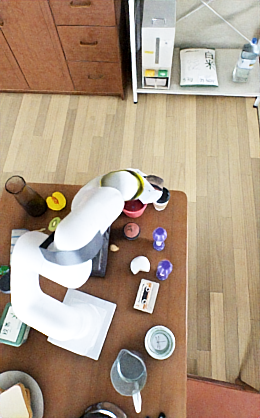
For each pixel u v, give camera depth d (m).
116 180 0.689
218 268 1.695
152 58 1.797
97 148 2.032
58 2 1.514
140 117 2.118
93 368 0.906
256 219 1.798
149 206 1.102
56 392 0.885
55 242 0.539
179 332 0.936
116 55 1.792
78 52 1.792
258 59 2.118
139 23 2.003
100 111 2.151
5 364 0.919
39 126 2.120
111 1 1.489
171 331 0.938
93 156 2.008
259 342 1.544
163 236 0.895
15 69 1.957
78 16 1.577
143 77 1.981
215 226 1.791
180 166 1.956
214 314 1.603
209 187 1.891
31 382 0.879
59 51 1.796
